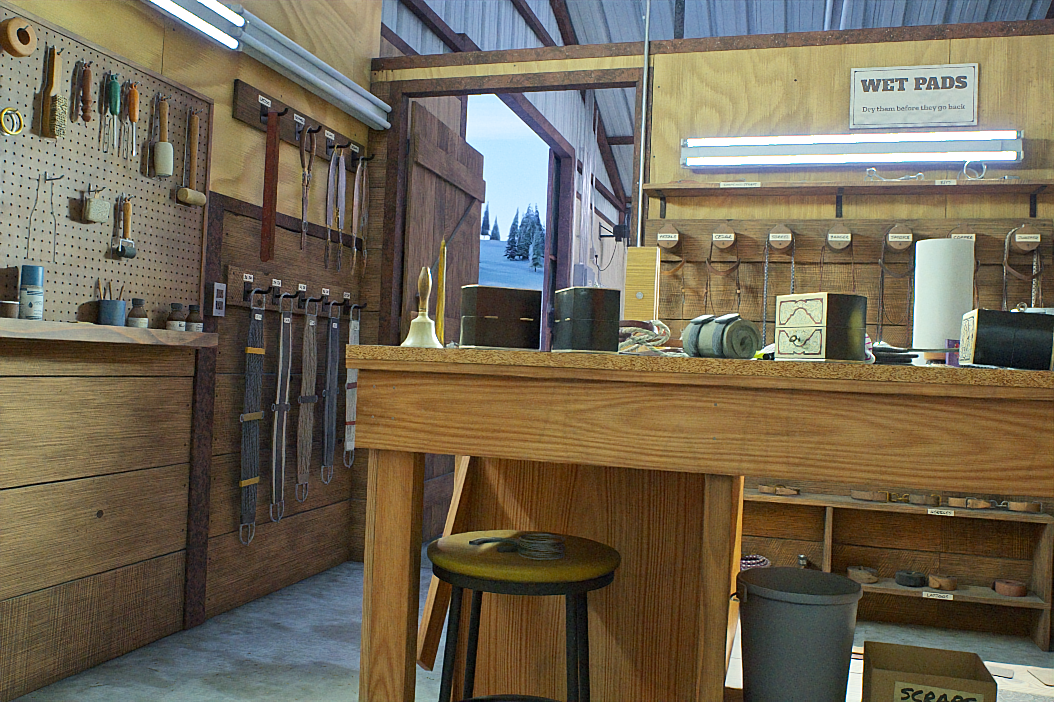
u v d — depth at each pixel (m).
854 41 3.456
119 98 2.459
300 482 3.459
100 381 2.520
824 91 3.487
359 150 3.934
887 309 3.396
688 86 3.640
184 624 2.906
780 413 1.409
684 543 1.928
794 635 1.564
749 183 3.383
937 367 1.327
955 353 1.683
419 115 4.137
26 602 2.293
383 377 1.607
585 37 7.754
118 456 2.598
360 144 3.941
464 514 2.026
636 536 1.958
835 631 1.565
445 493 4.618
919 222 3.352
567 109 7.795
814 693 1.564
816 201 3.483
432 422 1.577
